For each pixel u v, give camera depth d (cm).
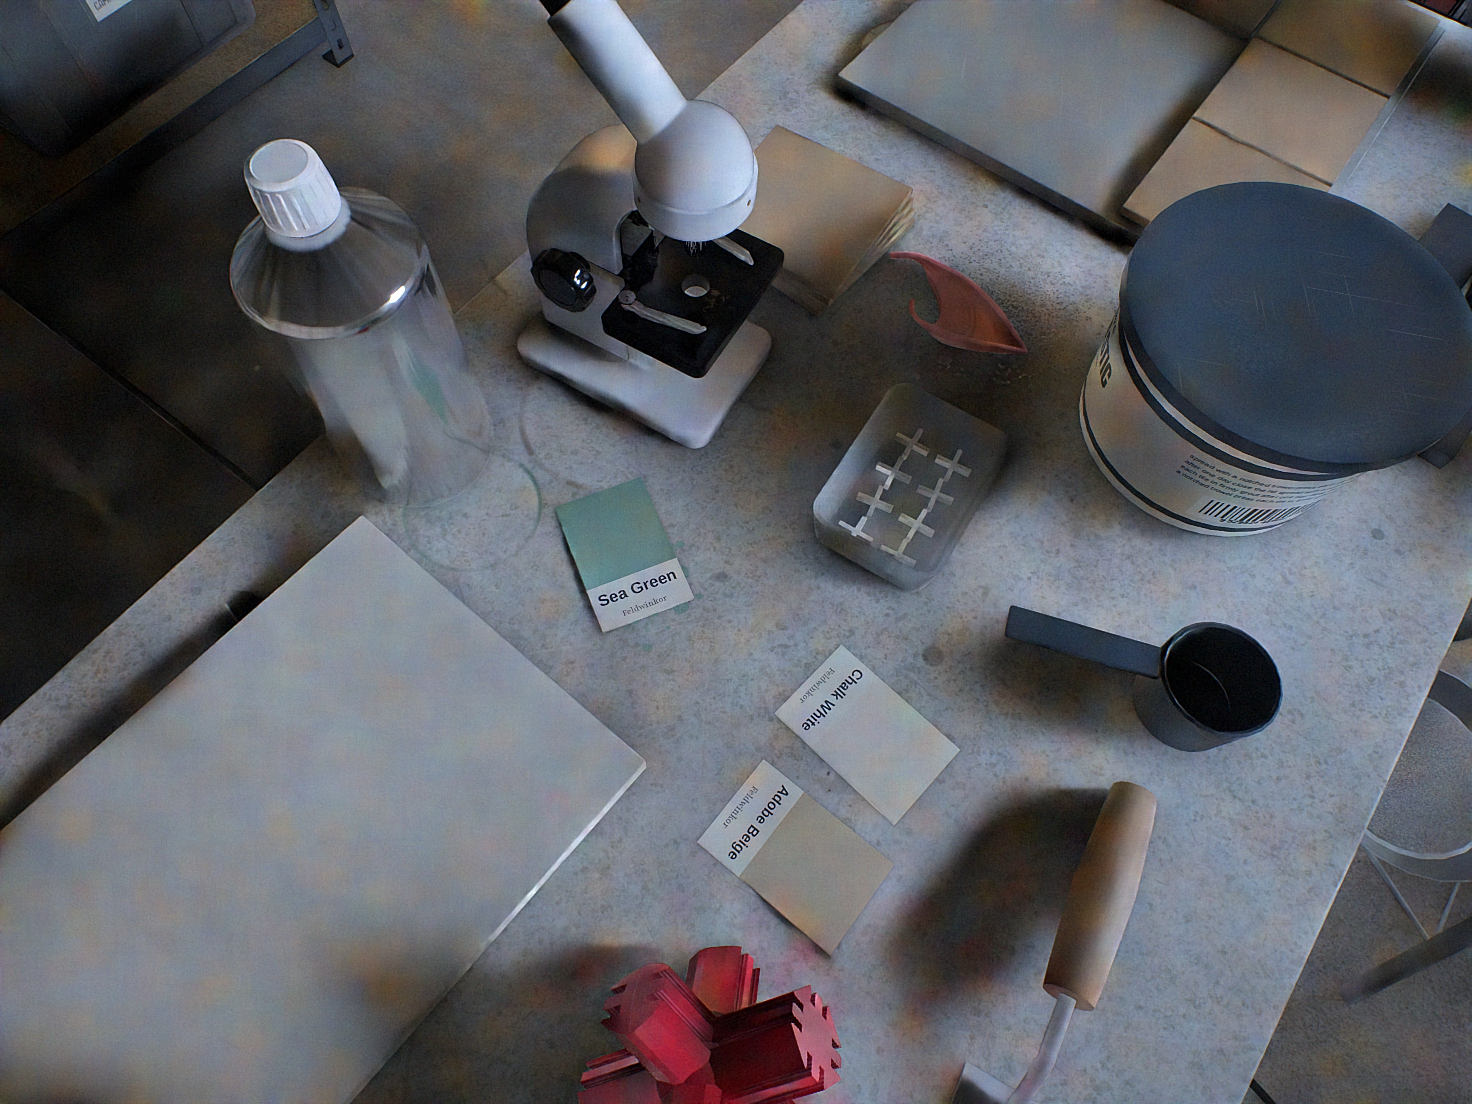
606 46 41.2
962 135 69.1
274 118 170.7
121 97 153.9
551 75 177.1
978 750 51.7
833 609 54.9
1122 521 57.8
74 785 48.4
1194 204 53.1
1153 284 51.0
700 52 180.8
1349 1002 115.4
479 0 185.1
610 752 49.9
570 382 60.0
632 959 46.9
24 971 44.8
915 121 70.1
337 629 52.2
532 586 55.0
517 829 48.1
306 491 57.1
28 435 142.6
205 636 53.2
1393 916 119.7
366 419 47.5
